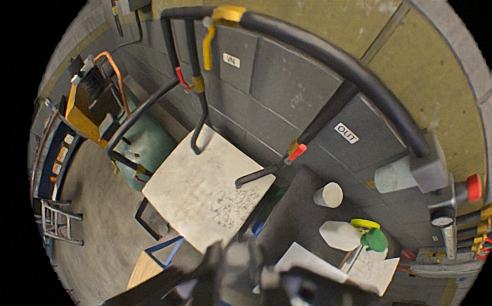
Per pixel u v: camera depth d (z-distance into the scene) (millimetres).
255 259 79
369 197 411
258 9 159
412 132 114
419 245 355
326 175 486
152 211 995
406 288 576
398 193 296
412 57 84
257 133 549
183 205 446
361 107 221
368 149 281
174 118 1346
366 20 92
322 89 248
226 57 304
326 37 156
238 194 506
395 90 147
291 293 61
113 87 413
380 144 247
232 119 585
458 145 81
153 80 816
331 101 180
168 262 778
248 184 527
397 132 199
